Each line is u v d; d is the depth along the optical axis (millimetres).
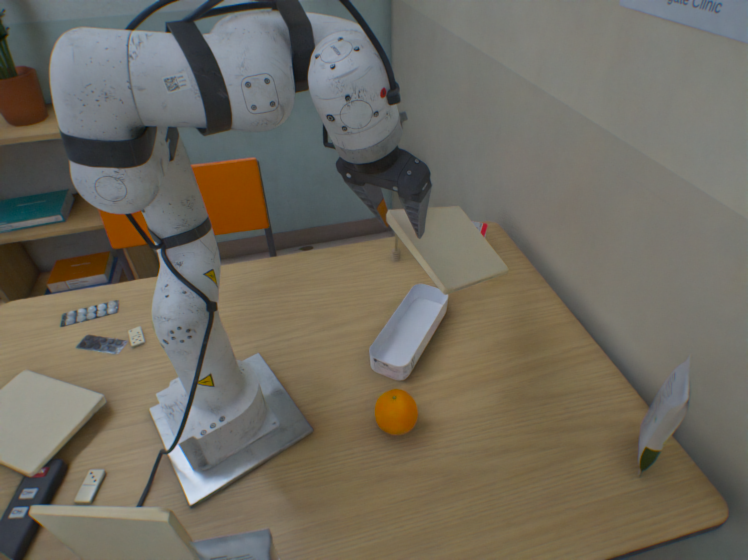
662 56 640
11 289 1872
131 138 429
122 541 483
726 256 600
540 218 1018
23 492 655
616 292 819
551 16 857
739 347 605
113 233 1306
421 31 1519
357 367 838
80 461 715
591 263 873
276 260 1085
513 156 1084
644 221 726
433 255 638
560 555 597
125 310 970
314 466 698
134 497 670
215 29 432
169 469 701
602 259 840
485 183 1256
